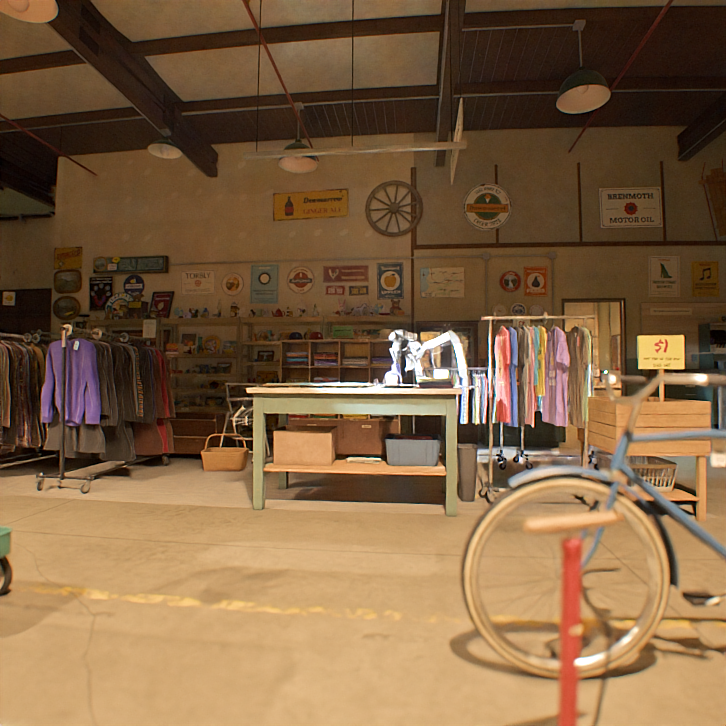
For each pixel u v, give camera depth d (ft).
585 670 4.712
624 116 21.582
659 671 4.833
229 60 17.688
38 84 18.710
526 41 16.783
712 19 14.534
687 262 21.957
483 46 17.066
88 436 12.863
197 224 24.591
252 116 21.981
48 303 33.759
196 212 24.620
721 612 6.021
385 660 5.163
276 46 16.982
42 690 4.477
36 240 34.239
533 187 22.838
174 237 24.704
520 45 16.958
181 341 24.309
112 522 9.943
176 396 24.259
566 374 10.629
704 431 4.721
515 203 22.905
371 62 17.847
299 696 4.544
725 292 21.725
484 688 4.659
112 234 25.094
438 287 23.154
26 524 9.631
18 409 13.882
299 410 11.066
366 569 7.684
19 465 15.862
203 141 22.849
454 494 10.621
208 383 24.114
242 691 4.603
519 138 22.984
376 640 5.571
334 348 18.160
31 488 12.699
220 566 7.744
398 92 19.574
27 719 4.058
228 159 24.533
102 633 5.591
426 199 23.369
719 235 21.833
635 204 22.276
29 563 7.621
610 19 14.840
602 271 22.367
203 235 24.535
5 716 4.074
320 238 23.869
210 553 8.311
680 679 4.678
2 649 5.136
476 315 22.930
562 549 3.457
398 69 18.278
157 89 18.575
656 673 4.801
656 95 19.796
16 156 25.406
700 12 14.536
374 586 7.051
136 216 24.979
